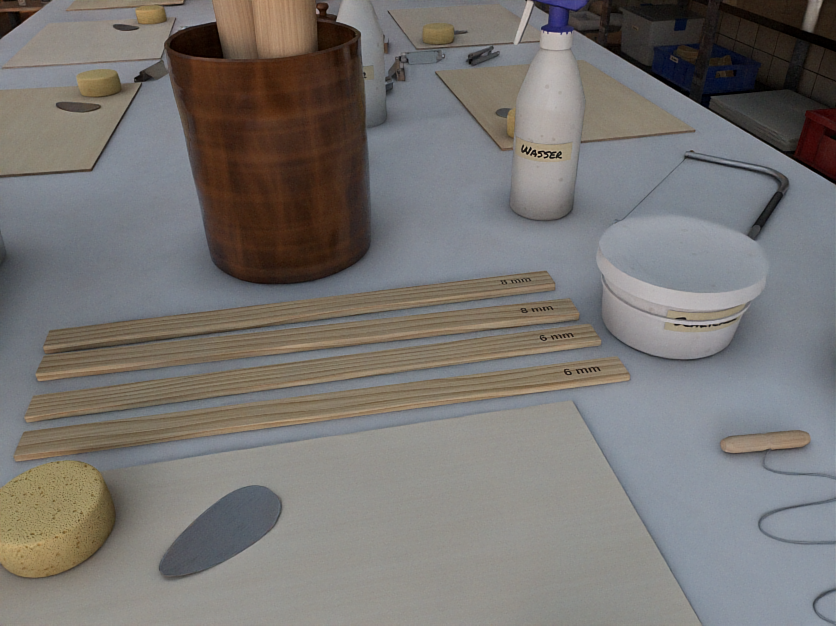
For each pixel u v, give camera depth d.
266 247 0.637
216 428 0.495
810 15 2.472
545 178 0.740
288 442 0.490
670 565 0.403
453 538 0.416
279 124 0.576
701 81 2.884
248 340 0.579
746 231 0.742
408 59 1.321
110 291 0.661
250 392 0.536
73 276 0.685
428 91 1.178
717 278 0.527
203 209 0.655
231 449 0.485
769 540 0.417
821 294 0.639
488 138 0.987
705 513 0.434
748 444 0.469
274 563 0.403
